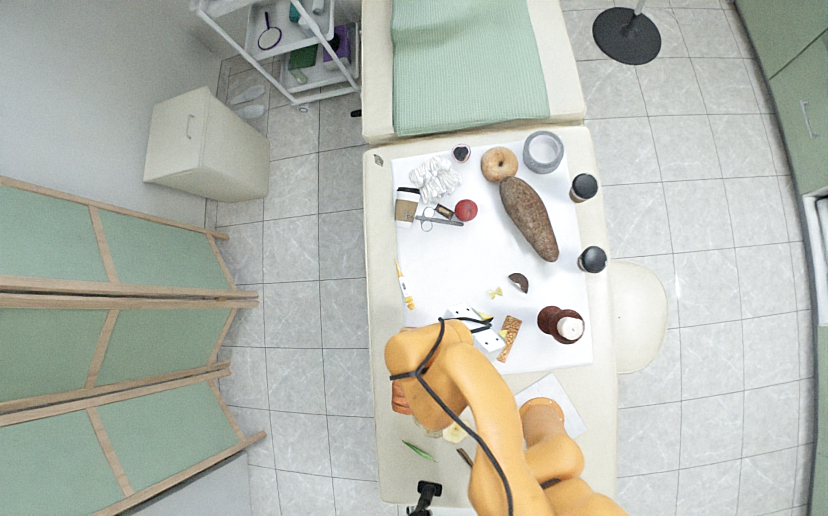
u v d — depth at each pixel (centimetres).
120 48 134.5
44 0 95.2
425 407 49.2
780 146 139.9
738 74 148.3
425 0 104.6
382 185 107.9
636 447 141.5
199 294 145.7
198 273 154.7
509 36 102.8
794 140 125.6
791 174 136.9
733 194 144.2
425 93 106.0
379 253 105.6
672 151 153.3
